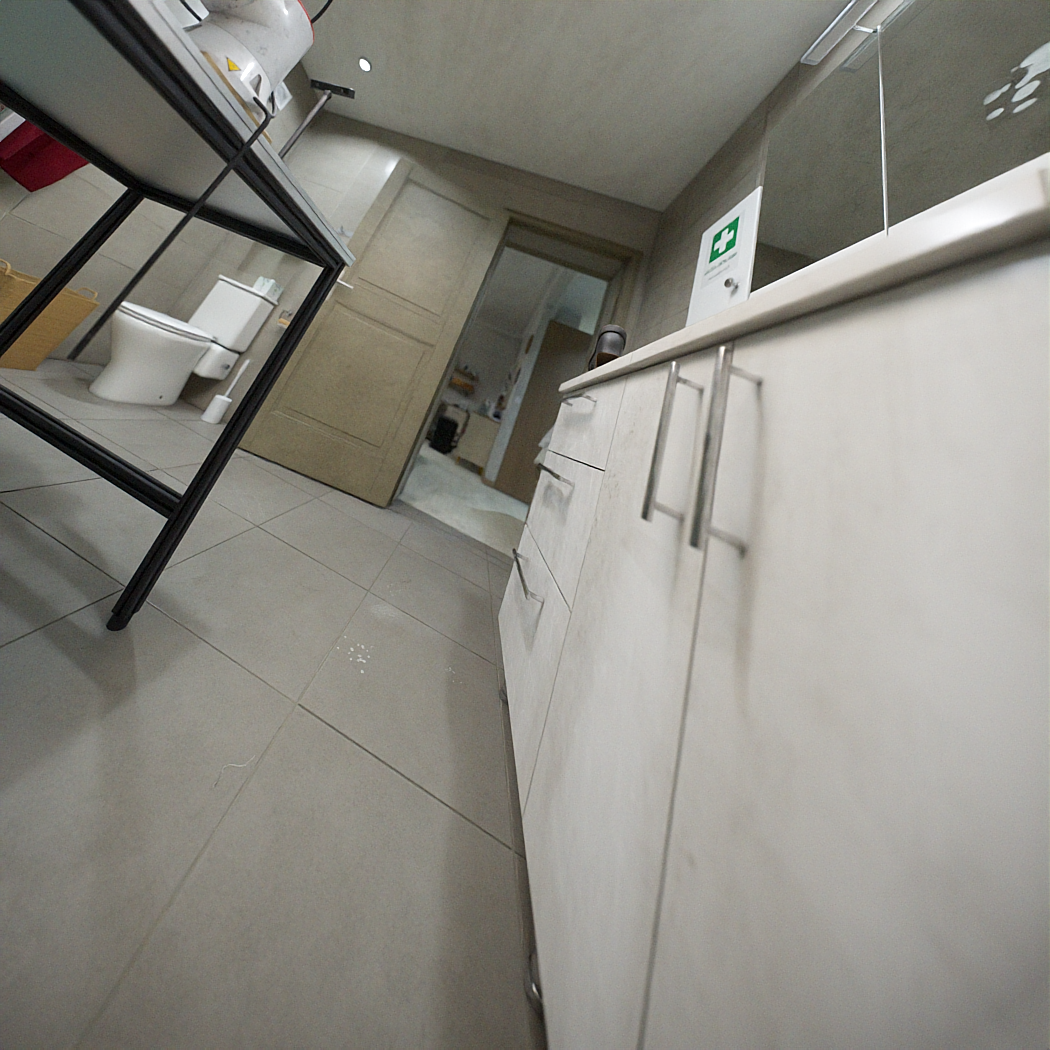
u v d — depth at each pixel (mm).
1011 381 178
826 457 254
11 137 1314
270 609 813
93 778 430
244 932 369
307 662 720
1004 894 131
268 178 579
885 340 244
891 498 208
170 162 736
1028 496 159
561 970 316
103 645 581
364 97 2631
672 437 456
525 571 872
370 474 1799
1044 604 145
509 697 672
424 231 2241
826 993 163
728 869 220
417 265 2168
